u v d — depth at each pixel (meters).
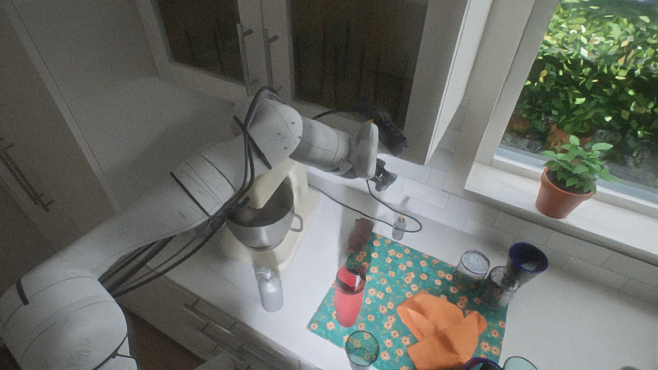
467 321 0.950
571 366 0.905
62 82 0.786
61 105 0.802
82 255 0.389
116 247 0.407
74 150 0.903
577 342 0.950
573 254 1.065
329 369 0.890
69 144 0.895
